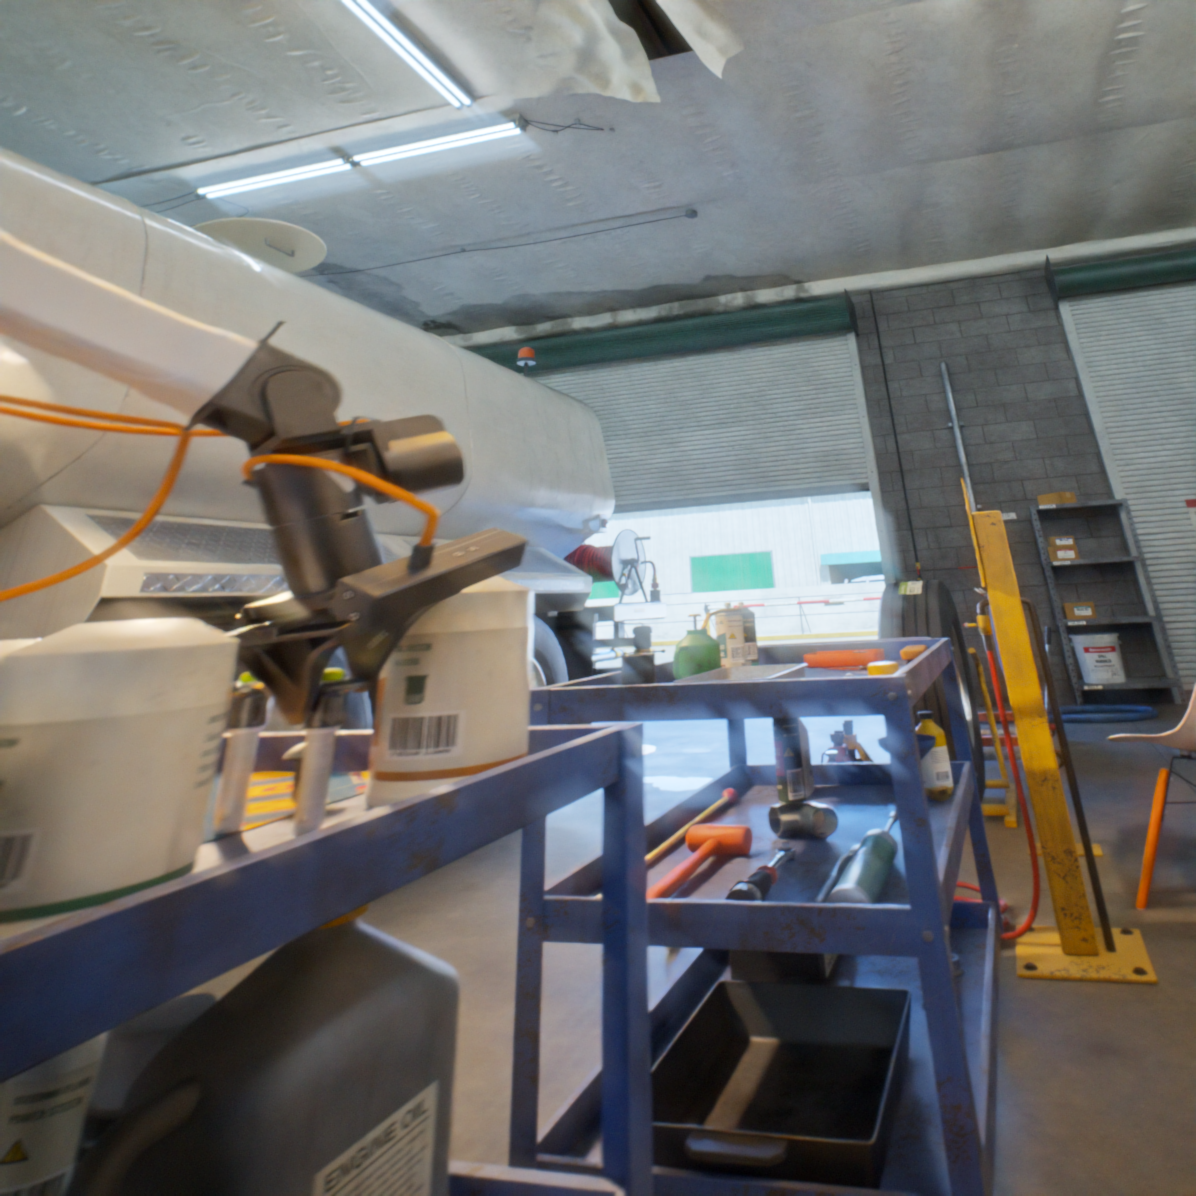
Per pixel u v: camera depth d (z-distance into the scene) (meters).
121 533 2.194
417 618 0.554
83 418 2.074
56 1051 0.257
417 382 3.435
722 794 1.755
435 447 0.570
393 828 0.405
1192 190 6.155
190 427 0.521
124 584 2.024
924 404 6.873
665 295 7.592
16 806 0.333
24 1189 0.542
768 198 6.013
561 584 3.994
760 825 1.567
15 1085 0.563
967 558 6.262
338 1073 0.448
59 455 2.074
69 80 4.504
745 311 7.262
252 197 5.700
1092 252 6.871
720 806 1.696
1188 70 4.808
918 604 3.191
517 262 6.808
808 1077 1.190
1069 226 6.582
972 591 6.152
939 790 1.676
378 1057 0.471
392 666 0.593
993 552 2.207
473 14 4.173
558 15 4.167
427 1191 0.479
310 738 0.516
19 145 5.032
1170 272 6.473
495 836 0.477
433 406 3.472
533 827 1.138
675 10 4.036
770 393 7.224
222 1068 0.433
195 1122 0.416
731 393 7.325
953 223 6.450
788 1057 1.245
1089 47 4.574
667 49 4.517
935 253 6.976
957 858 1.270
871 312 7.371
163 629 0.391
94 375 2.100
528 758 0.532
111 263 2.279
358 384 3.070
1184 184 6.072
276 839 0.492
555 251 6.667
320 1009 0.466
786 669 1.494
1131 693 5.610
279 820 0.541
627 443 7.399
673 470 7.156
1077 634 5.750
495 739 0.580
